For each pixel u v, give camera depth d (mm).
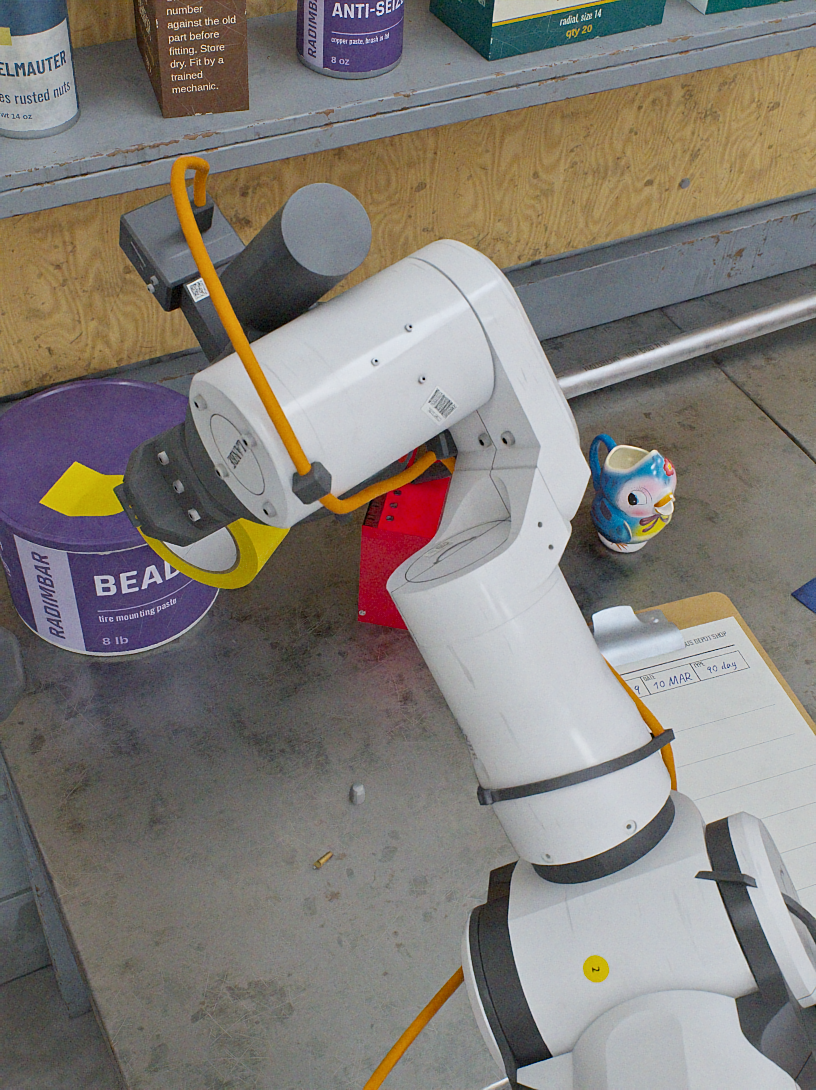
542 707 536
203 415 516
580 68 1027
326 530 1250
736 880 524
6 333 1158
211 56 932
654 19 1087
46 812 1032
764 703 1135
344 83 1002
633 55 1042
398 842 1031
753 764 1092
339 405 491
